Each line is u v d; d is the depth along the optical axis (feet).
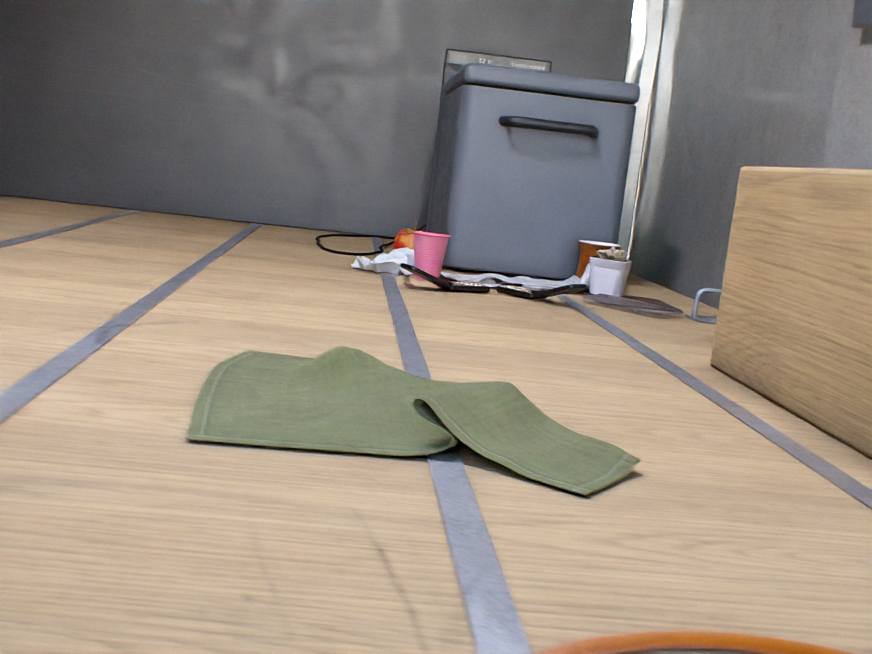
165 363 3.063
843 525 2.242
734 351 3.911
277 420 2.518
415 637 1.476
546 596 1.675
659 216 8.315
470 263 6.786
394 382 2.912
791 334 3.439
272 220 9.024
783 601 1.771
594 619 1.608
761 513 2.260
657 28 8.742
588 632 1.559
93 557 1.623
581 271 6.622
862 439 2.920
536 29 8.931
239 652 1.373
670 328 5.194
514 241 6.784
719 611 1.696
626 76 9.252
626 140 6.745
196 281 4.904
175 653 1.351
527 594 1.674
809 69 5.816
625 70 9.041
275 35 8.789
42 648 1.324
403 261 6.185
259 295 4.683
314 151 8.959
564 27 8.945
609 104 6.690
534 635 1.527
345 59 8.859
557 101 6.664
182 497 1.939
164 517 1.827
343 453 2.348
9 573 1.531
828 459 2.825
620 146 6.738
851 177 3.137
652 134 8.739
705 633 1.543
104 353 3.102
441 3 8.843
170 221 8.175
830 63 5.563
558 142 6.705
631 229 9.086
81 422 2.353
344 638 1.448
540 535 1.959
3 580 1.506
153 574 1.586
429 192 9.081
